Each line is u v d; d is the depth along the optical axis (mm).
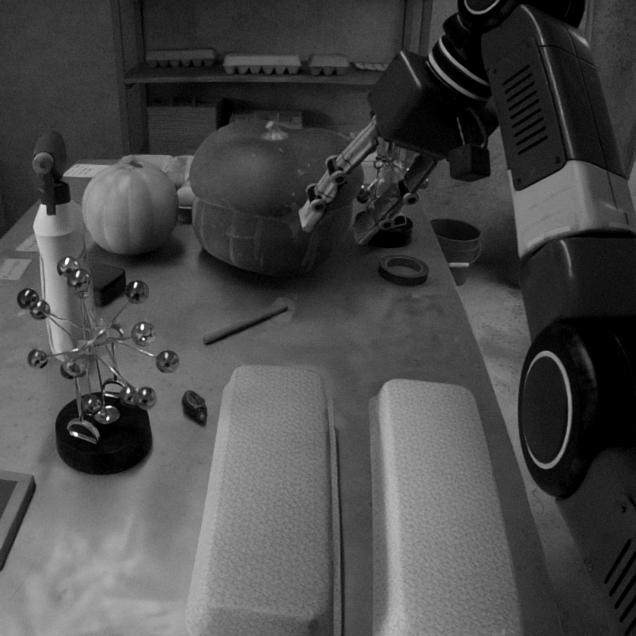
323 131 771
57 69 2699
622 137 1948
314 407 524
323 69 2034
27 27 2619
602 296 271
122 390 576
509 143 340
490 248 2490
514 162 336
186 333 766
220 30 2368
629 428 232
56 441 612
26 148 2997
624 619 197
